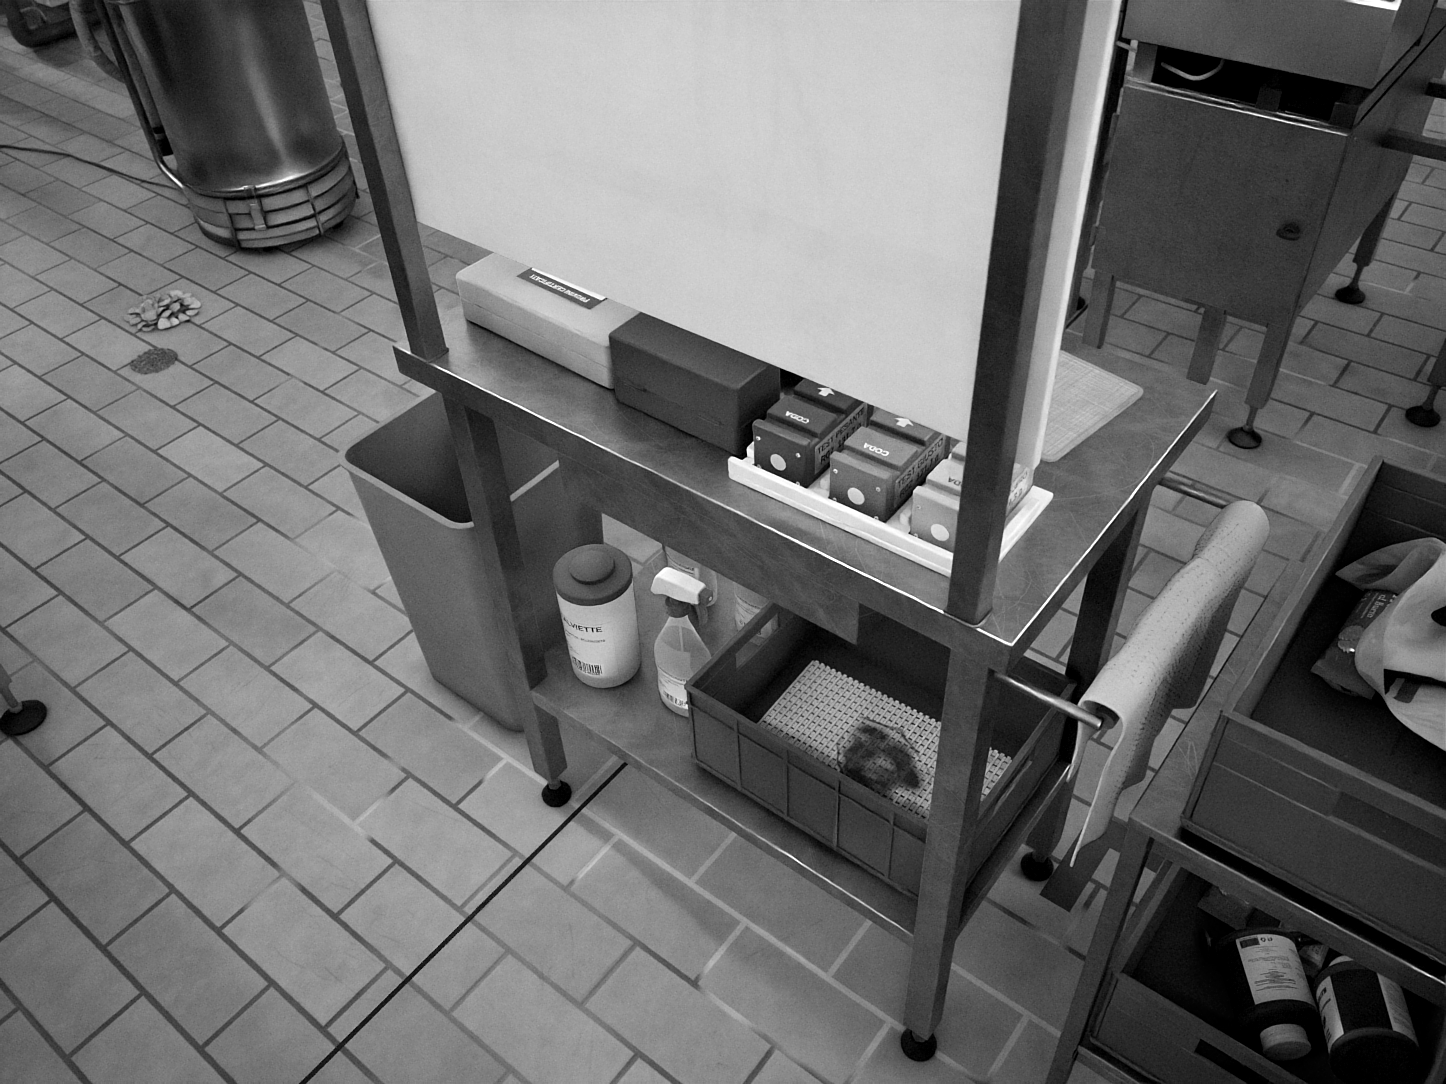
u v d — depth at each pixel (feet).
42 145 13.213
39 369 9.906
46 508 8.570
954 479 3.497
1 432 9.275
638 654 5.845
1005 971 5.711
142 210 11.953
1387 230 10.650
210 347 10.044
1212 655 4.231
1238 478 8.269
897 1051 5.452
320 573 7.950
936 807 4.165
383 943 5.954
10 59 15.204
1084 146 2.458
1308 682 3.866
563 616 5.579
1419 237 10.539
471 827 6.434
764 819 5.237
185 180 10.791
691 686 5.084
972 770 3.924
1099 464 3.857
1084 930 5.849
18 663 7.462
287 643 7.492
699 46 2.942
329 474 8.721
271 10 9.914
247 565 8.038
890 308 3.029
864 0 2.587
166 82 10.044
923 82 2.609
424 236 11.312
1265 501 8.084
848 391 3.290
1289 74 7.156
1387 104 7.396
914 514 3.522
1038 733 4.827
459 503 6.941
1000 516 3.129
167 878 6.280
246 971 5.874
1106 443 3.935
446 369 4.412
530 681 5.799
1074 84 2.398
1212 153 7.403
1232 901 4.718
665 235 3.401
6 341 10.248
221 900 6.171
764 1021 5.581
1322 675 3.761
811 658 5.860
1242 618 7.312
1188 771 3.680
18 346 10.181
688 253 3.383
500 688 6.597
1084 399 4.095
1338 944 3.343
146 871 6.317
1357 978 4.214
